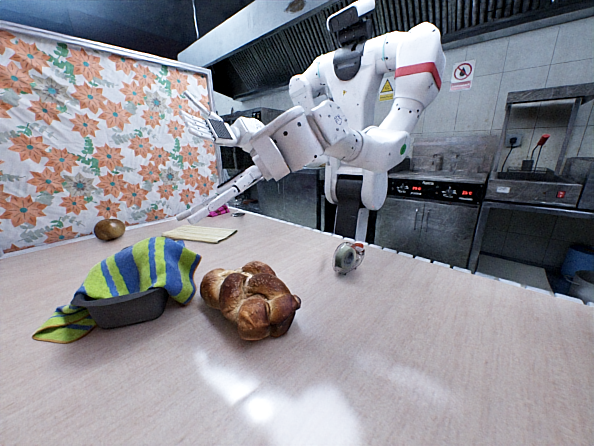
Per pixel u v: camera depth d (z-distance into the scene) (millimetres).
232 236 790
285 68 2581
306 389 280
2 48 617
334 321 391
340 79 762
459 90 1800
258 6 1796
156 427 242
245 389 281
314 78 837
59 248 716
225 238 760
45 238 754
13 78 642
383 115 2230
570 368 294
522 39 1512
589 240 1530
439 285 485
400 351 330
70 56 720
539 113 1546
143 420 249
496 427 235
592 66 1349
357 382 287
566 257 1525
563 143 1429
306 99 886
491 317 390
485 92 1703
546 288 1394
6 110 644
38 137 701
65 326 384
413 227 1623
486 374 291
